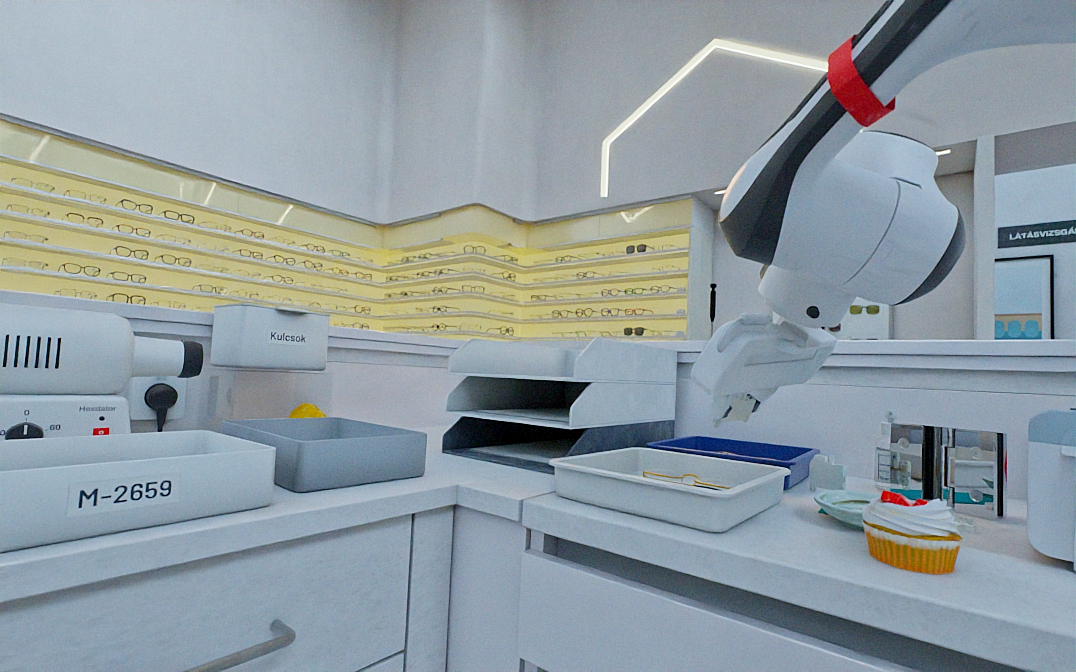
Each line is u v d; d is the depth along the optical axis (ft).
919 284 1.307
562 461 1.982
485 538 2.023
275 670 1.565
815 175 1.257
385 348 3.769
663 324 10.041
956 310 7.690
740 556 1.388
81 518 1.237
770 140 1.370
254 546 1.471
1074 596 1.181
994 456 1.881
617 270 10.768
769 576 1.339
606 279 10.358
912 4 0.968
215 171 9.451
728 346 1.703
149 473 1.346
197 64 9.215
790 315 1.750
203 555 1.369
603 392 2.541
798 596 1.294
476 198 10.343
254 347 2.636
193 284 9.772
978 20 0.919
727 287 9.859
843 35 7.809
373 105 12.032
